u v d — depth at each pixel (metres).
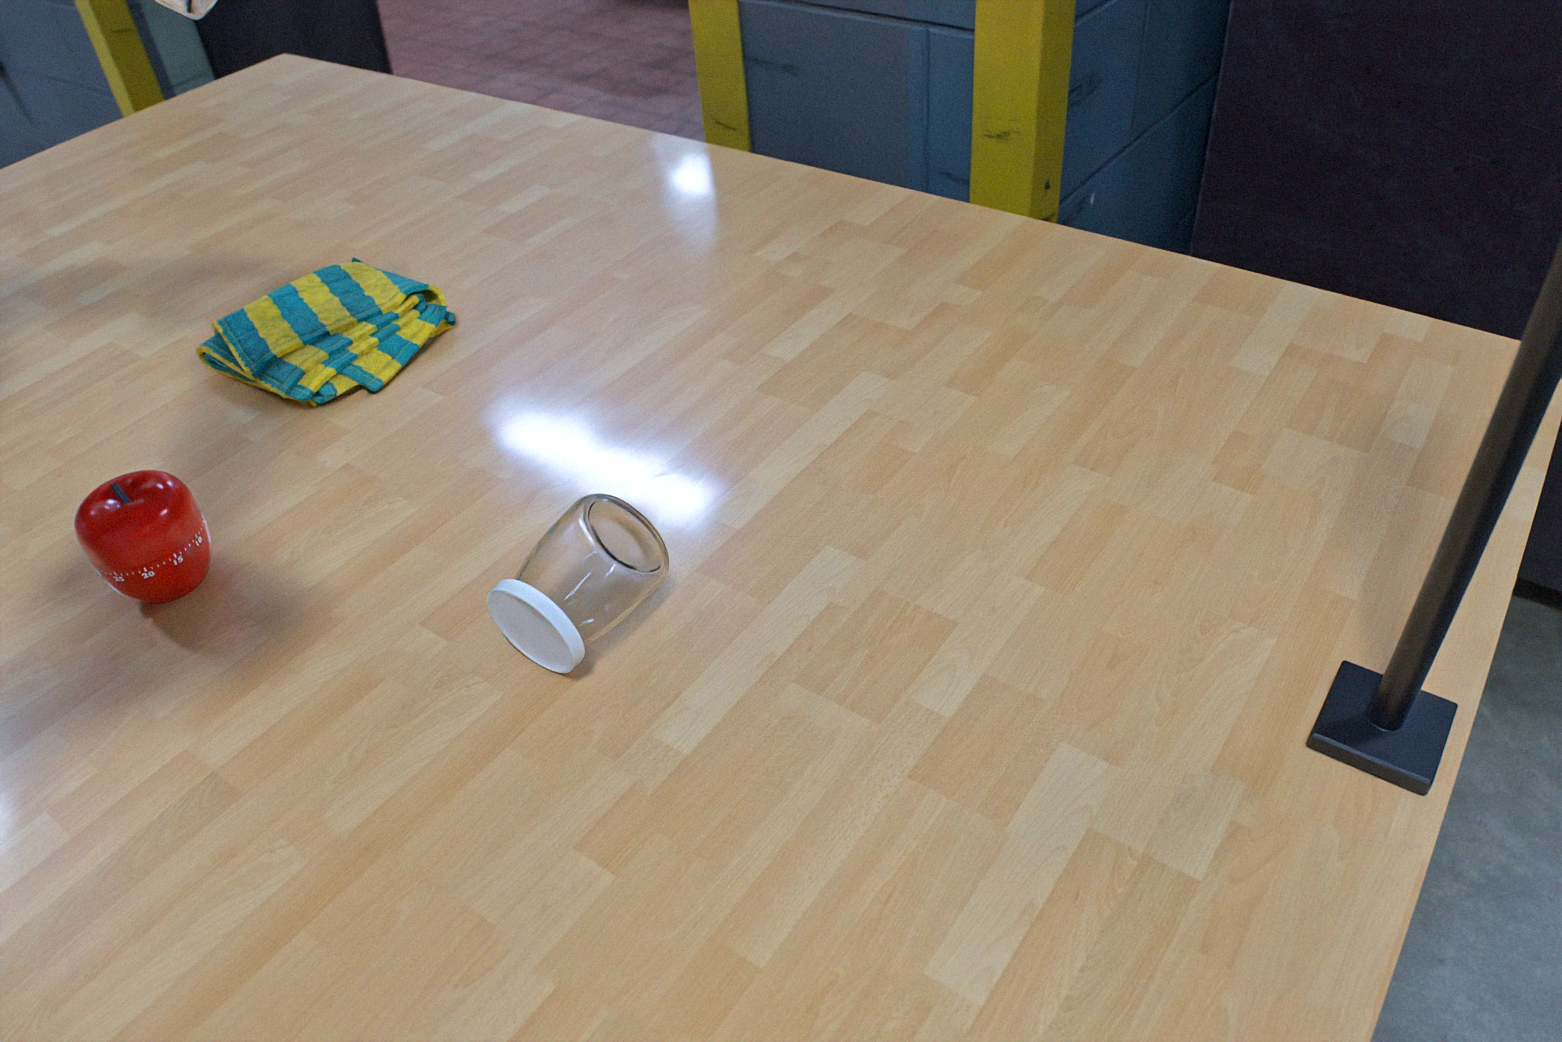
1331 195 1.400
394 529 0.736
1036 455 0.754
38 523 0.765
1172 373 0.817
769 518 0.721
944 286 0.930
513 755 0.590
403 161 1.207
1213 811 0.538
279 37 2.691
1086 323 0.874
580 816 0.559
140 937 0.519
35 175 1.268
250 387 0.880
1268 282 0.907
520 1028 0.478
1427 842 0.517
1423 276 1.387
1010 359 0.842
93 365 0.924
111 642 0.671
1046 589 0.659
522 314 0.937
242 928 0.520
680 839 0.545
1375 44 1.268
